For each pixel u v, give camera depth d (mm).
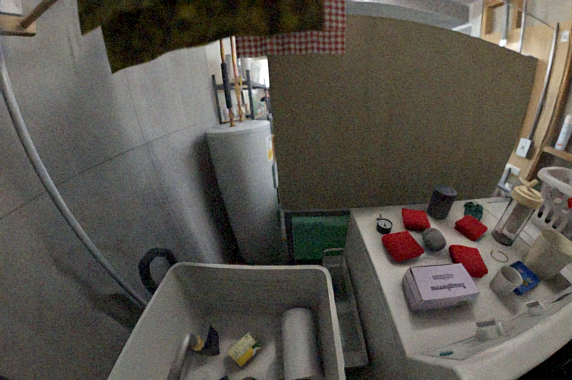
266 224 1367
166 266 762
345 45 600
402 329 305
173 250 833
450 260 439
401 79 648
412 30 541
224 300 642
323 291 543
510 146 743
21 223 210
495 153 774
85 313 333
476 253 407
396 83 658
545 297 253
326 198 949
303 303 636
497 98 629
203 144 1203
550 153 608
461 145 768
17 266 185
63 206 292
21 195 215
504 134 715
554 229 391
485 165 815
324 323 485
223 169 1094
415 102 687
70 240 338
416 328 300
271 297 619
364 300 526
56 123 297
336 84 676
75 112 350
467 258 399
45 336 201
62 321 259
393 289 393
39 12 87
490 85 604
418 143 782
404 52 591
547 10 409
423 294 316
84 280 359
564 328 117
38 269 234
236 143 1007
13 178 196
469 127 723
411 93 671
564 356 342
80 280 346
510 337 157
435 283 333
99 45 379
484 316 279
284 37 546
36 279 224
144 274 467
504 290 293
